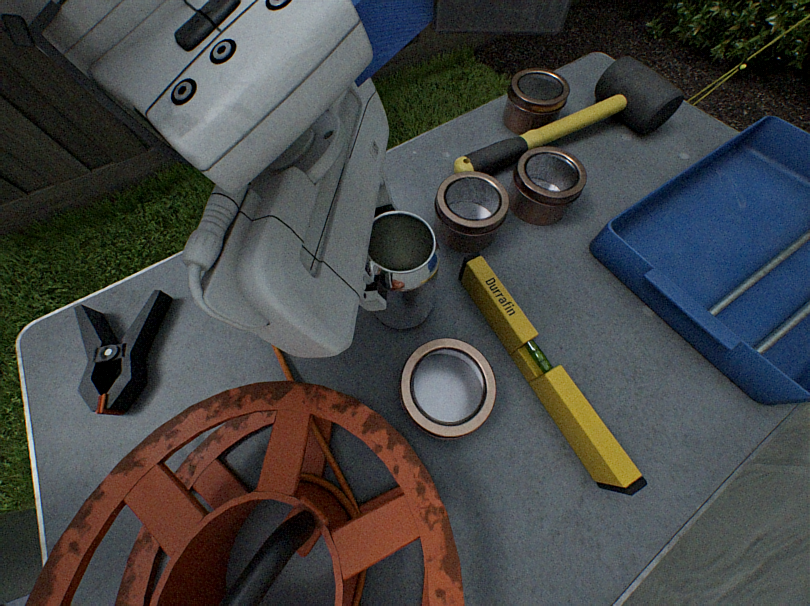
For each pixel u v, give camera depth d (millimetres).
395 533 193
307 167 158
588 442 250
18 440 951
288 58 82
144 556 245
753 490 429
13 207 1173
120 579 245
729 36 1809
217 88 81
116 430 290
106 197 1307
